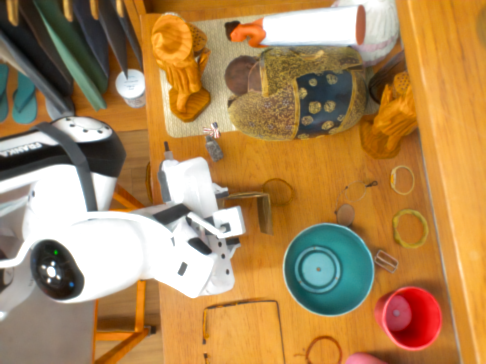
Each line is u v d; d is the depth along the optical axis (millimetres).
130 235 527
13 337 935
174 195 650
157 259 559
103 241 500
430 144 368
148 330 1664
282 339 896
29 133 505
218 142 973
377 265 935
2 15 1219
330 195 960
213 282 652
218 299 911
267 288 918
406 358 902
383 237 947
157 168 958
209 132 973
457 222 347
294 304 914
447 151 358
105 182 546
